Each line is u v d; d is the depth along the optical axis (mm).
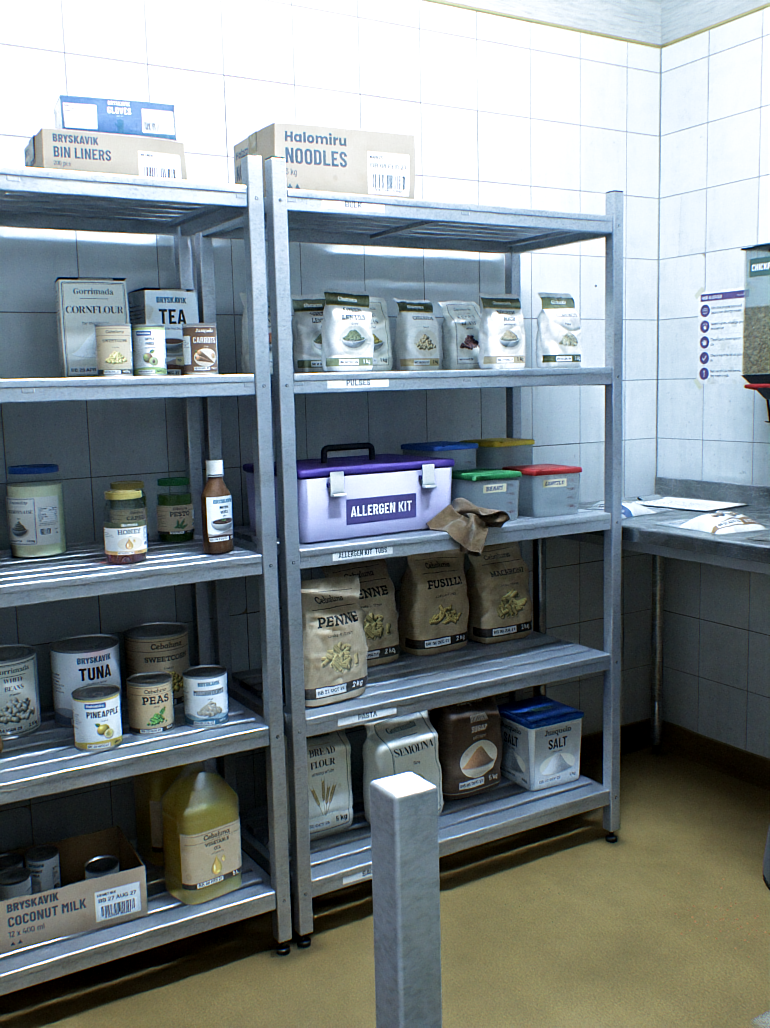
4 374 2389
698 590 3411
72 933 2160
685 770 3384
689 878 2660
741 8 3074
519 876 2694
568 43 3145
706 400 3311
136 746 2169
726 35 3120
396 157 2373
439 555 2871
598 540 2933
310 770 2546
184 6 2521
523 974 2251
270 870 2341
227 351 2670
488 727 2829
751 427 3169
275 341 2197
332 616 2397
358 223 2563
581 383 2648
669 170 3357
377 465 2422
